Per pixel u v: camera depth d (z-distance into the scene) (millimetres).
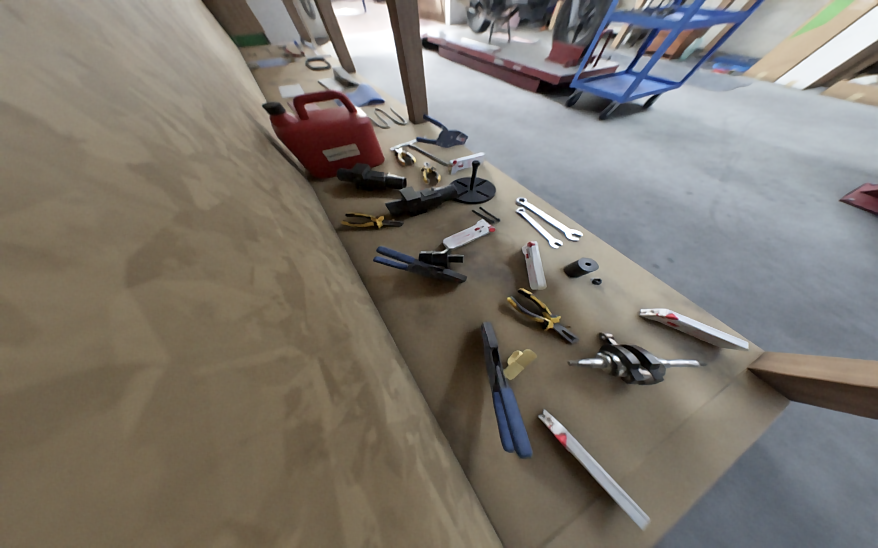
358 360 216
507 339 376
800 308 609
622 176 976
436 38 2034
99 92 136
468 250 490
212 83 380
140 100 168
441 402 323
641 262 703
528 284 438
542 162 1047
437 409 318
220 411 87
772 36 1915
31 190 78
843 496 398
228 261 143
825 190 909
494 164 1039
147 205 116
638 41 2482
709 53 1123
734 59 1927
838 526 377
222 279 129
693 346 367
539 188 930
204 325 102
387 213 562
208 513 67
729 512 388
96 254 83
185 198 144
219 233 152
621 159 1057
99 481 55
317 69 1280
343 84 1107
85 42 153
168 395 76
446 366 352
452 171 652
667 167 1015
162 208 123
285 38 2256
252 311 134
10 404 51
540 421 309
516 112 1382
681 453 288
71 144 101
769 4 1846
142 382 72
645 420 309
